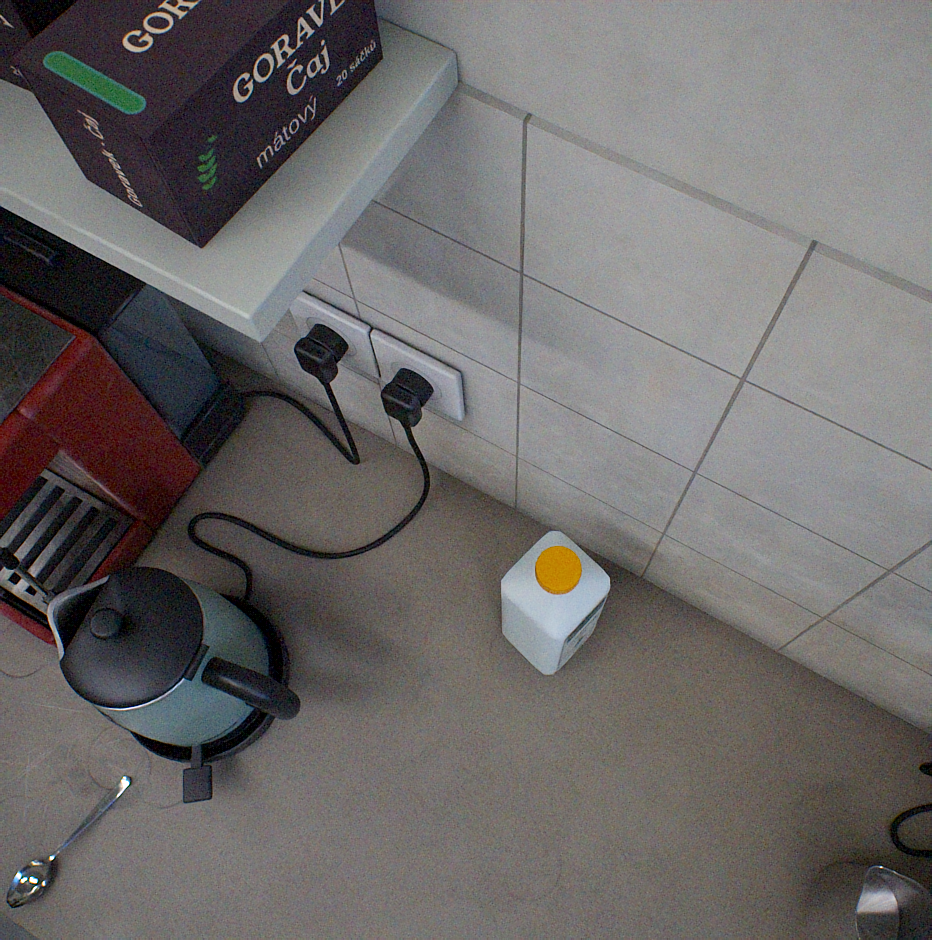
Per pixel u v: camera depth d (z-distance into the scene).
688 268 0.484
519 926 0.835
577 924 0.836
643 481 0.747
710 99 0.392
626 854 0.859
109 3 0.359
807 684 0.921
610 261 0.515
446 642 0.931
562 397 0.693
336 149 0.421
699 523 0.761
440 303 0.666
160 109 0.339
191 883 0.845
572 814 0.871
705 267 0.476
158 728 0.760
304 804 0.872
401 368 0.781
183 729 0.782
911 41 0.324
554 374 0.667
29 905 0.835
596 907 0.841
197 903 0.838
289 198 0.410
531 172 0.485
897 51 0.330
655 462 0.705
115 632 0.703
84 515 0.935
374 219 0.613
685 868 0.855
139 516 0.925
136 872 0.848
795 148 0.390
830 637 0.824
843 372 0.492
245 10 0.358
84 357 0.735
